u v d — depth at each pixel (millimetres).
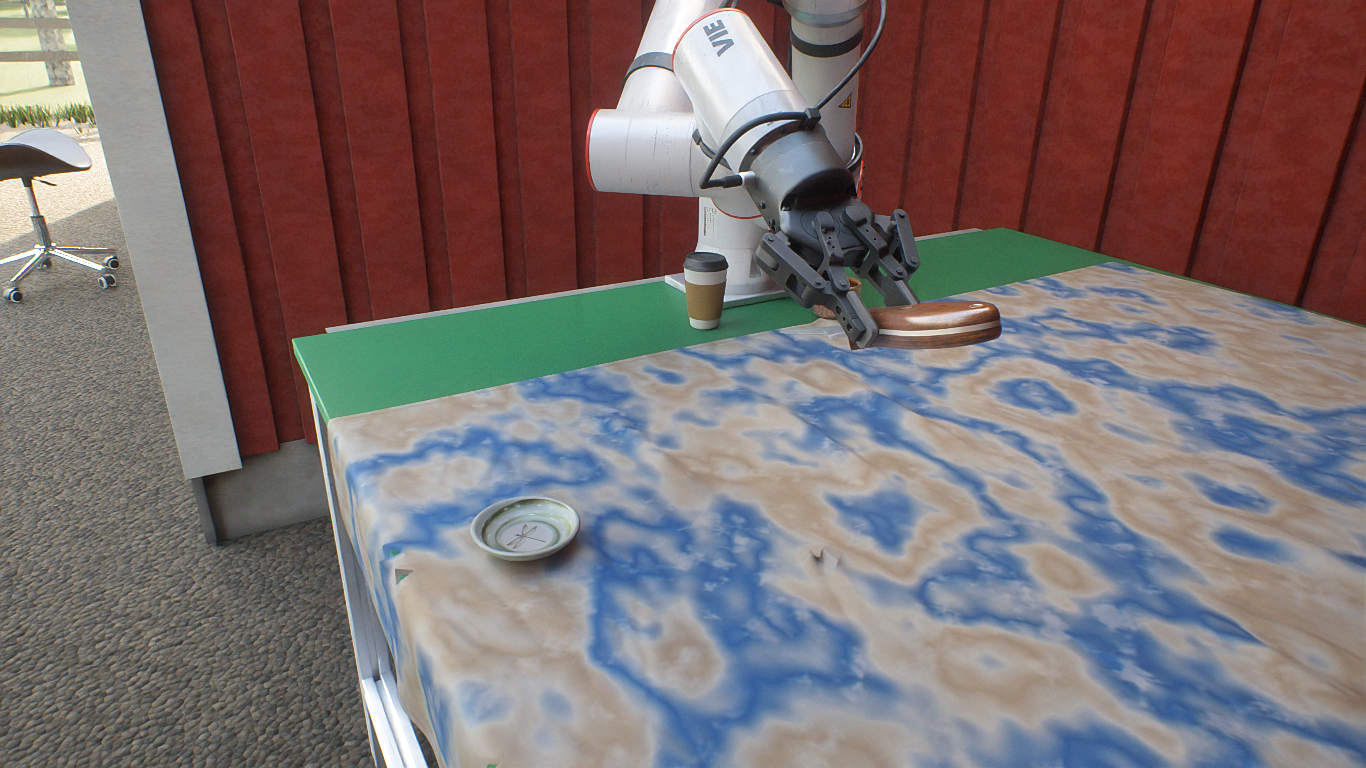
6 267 4299
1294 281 1507
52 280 4121
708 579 749
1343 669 657
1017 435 1003
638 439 971
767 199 676
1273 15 1480
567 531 789
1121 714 614
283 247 2011
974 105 2065
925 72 2184
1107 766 573
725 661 657
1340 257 1457
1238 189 1579
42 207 5461
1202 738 593
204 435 2058
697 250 1451
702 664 654
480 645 669
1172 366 1197
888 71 2270
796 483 898
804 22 1097
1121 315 1387
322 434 1270
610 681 636
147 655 1822
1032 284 1533
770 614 707
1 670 1780
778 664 655
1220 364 1205
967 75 2046
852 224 664
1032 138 1919
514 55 2102
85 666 1792
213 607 1964
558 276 2363
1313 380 1158
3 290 3977
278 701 1708
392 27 1954
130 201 1821
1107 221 1817
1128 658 666
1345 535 824
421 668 683
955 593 735
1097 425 1029
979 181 2071
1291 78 1456
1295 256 1499
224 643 1857
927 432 998
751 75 700
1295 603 730
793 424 1006
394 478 895
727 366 1179
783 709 614
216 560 2125
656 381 1130
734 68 706
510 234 2276
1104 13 1722
